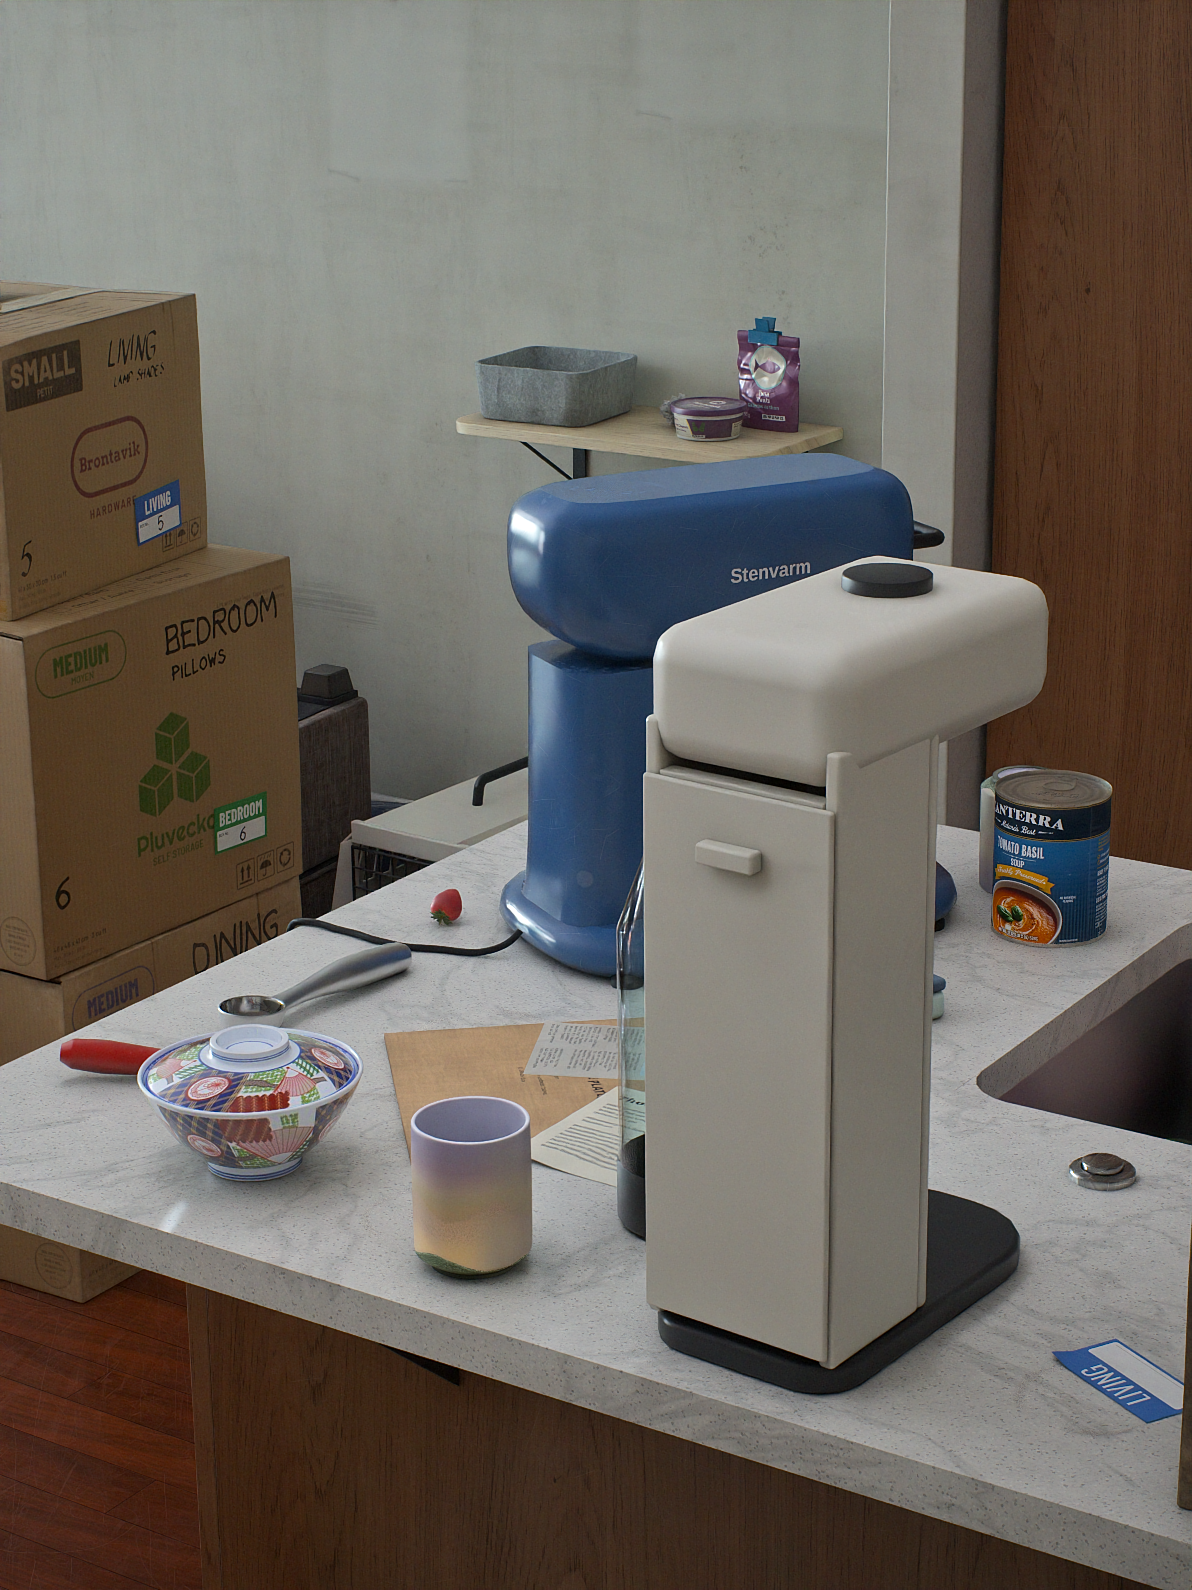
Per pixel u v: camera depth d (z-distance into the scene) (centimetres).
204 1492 237.9
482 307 498.3
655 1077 171.7
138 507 382.2
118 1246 194.3
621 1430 212.9
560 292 489.3
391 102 497.7
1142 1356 174.8
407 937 240.2
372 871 467.5
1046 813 233.4
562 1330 178.7
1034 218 374.2
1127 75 363.1
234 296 525.9
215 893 391.8
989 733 395.9
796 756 160.8
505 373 471.4
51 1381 364.2
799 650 160.5
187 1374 365.4
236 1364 232.3
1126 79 363.3
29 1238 384.3
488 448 504.9
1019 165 373.5
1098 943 237.3
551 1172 199.1
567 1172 198.9
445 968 233.8
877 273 457.7
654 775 166.6
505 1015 224.7
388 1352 223.2
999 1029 221.1
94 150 534.6
